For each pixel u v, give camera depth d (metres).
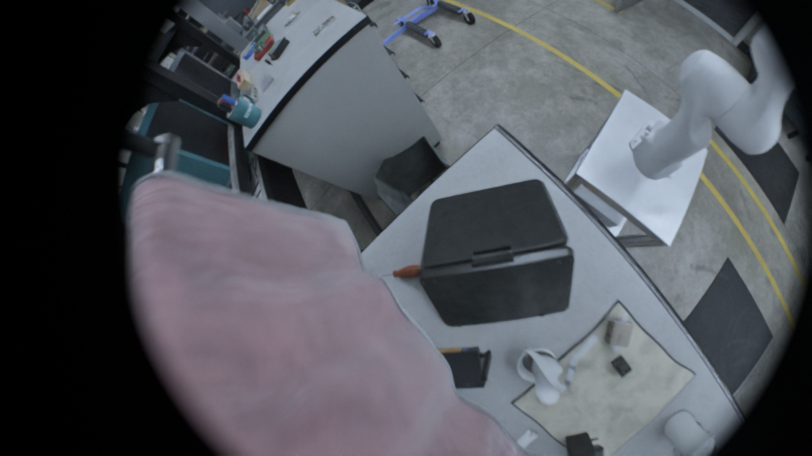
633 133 0.592
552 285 0.330
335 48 0.529
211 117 0.594
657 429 0.268
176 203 0.055
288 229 0.121
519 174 0.460
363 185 1.156
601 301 0.374
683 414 0.249
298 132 0.654
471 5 1.655
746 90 0.195
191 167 0.444
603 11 1.359
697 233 0.937
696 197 0.974
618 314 0.357
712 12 1.107
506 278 0.324
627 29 1.279
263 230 0.100
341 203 1.486
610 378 0.331
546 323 0.389
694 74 0.257
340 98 0.684
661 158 0.469
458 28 1.608
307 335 0.085
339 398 0.067
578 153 1.197
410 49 1.667
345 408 0.065
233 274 0.071
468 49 1.527
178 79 0.347
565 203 0.427
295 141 0.669
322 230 0.155
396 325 0.152
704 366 0.275
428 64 1.576
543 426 0.335
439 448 0.087
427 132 1.203
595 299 0.377
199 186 0.072
